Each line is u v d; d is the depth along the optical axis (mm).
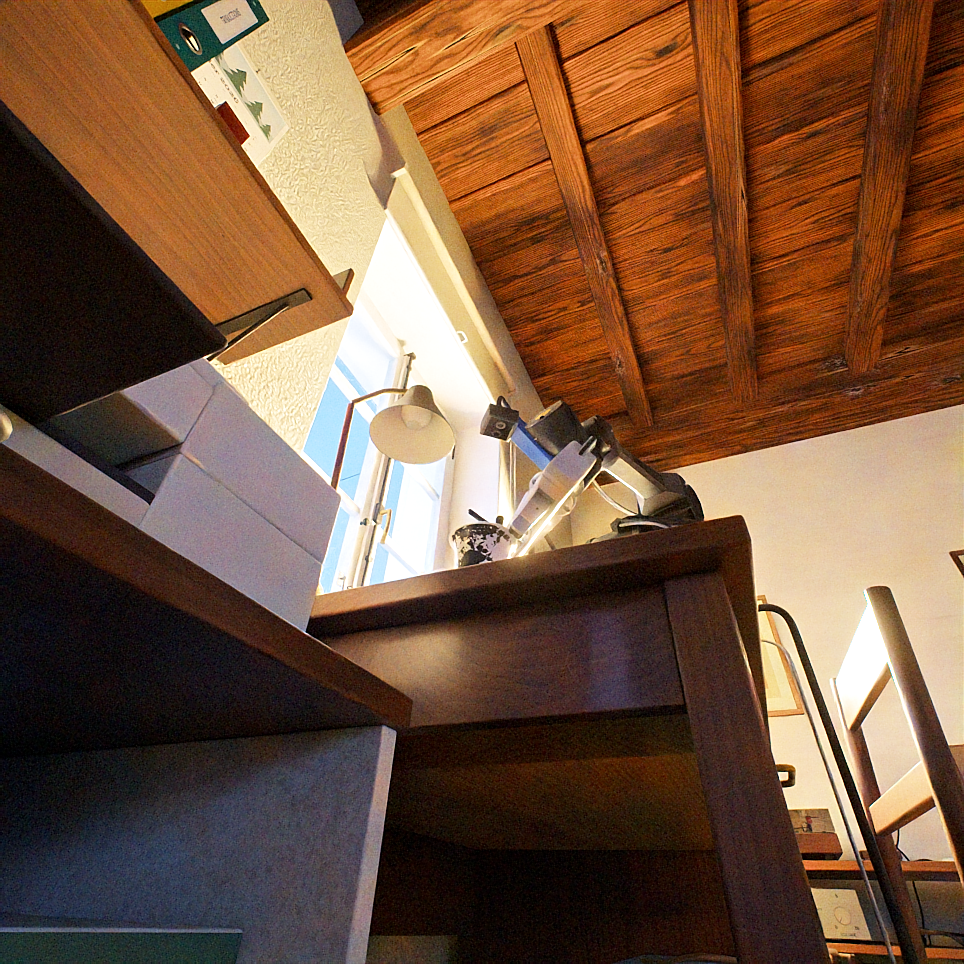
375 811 323
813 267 2651
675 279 2728
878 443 2881
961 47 1978
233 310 831
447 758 551
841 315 2851
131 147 657
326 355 1223
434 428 879
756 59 2028
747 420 3142
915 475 2697
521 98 2146
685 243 2570
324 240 1337
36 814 426
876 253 2455
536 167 2335
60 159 671
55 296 196
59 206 171
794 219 2477
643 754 482
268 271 778
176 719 363
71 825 405
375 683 340
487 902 1114
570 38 2000
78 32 572
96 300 197
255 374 987
